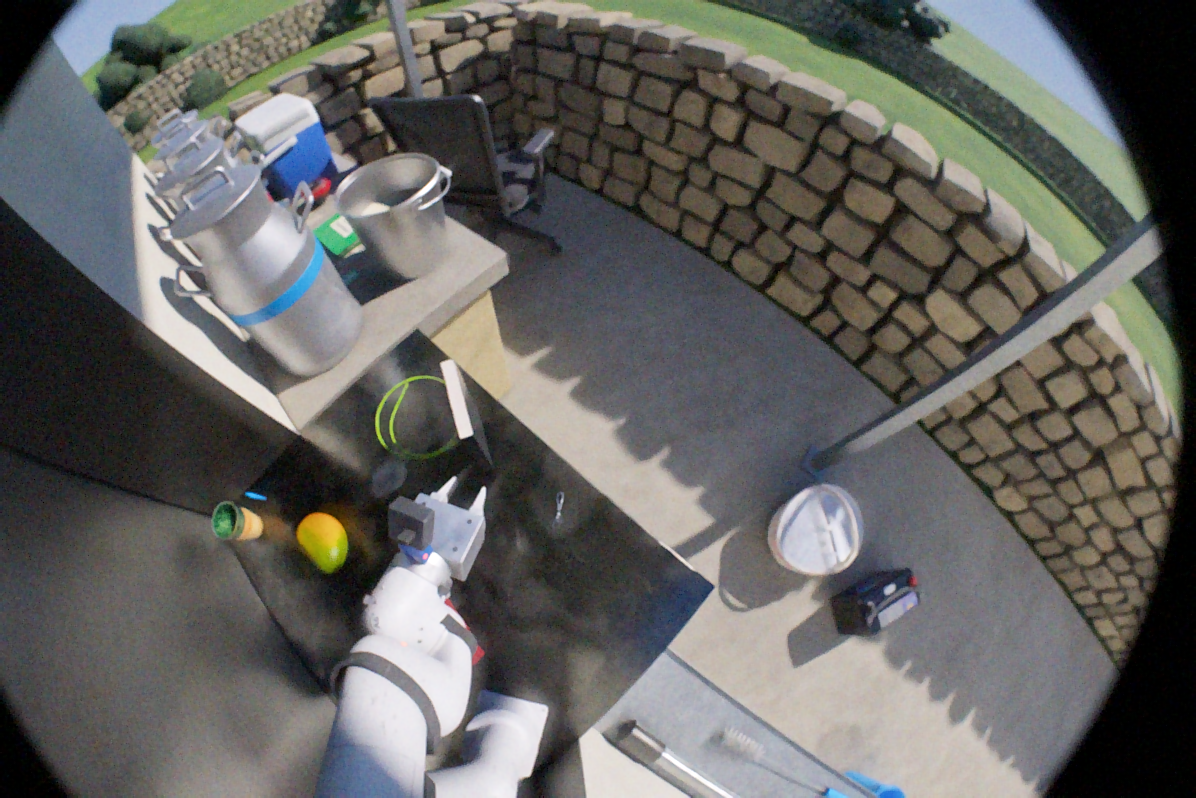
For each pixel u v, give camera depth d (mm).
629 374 1743
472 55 1749
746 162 1479
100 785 118
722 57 1178
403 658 288
